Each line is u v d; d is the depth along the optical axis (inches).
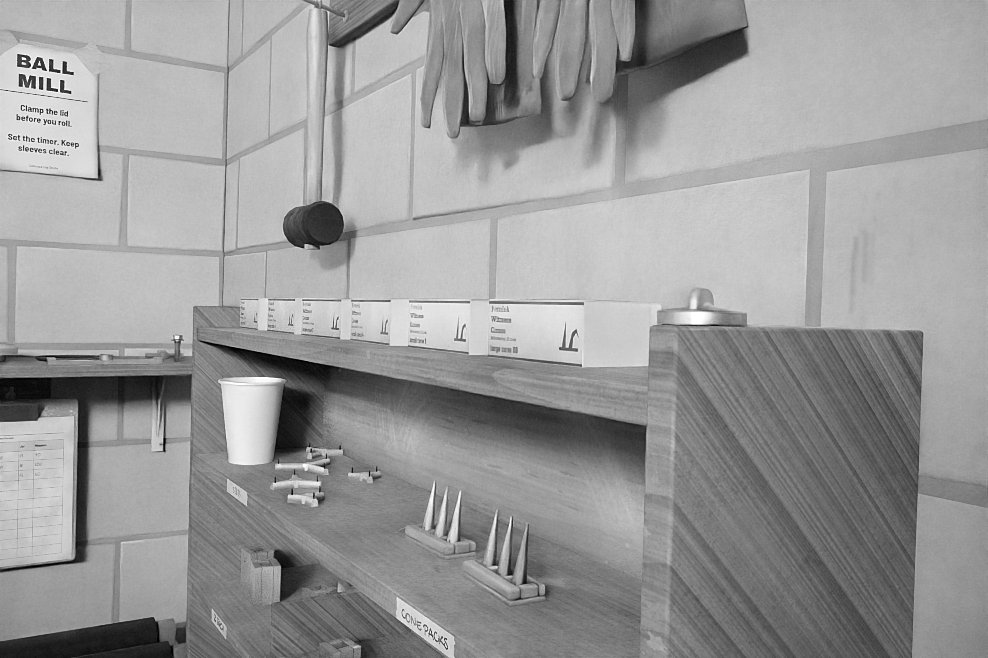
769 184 23.13
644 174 27.45
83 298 66.40
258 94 64.23
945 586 18.87
